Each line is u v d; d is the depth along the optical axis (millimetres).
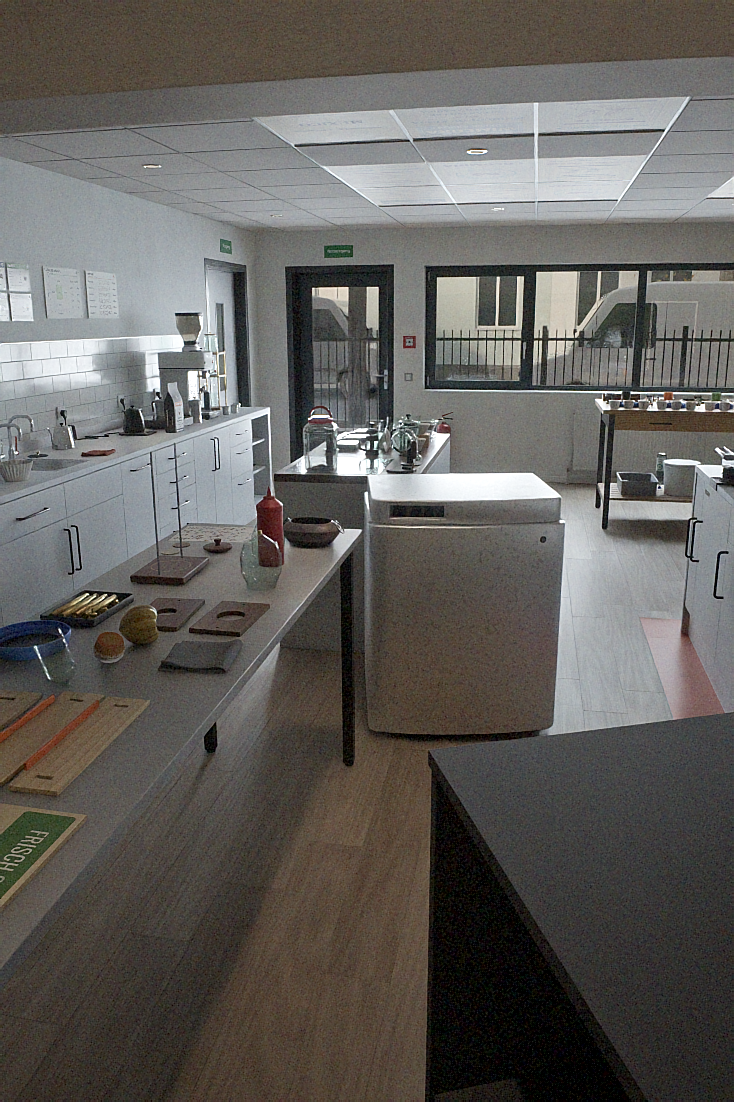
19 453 4804
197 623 2046
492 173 5294
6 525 3672
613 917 538
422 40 1636
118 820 1256
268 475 7406
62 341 5221
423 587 3189
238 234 8199
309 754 3273
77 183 5296
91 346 5575
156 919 2361
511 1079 853
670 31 1550
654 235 7946
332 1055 1912
